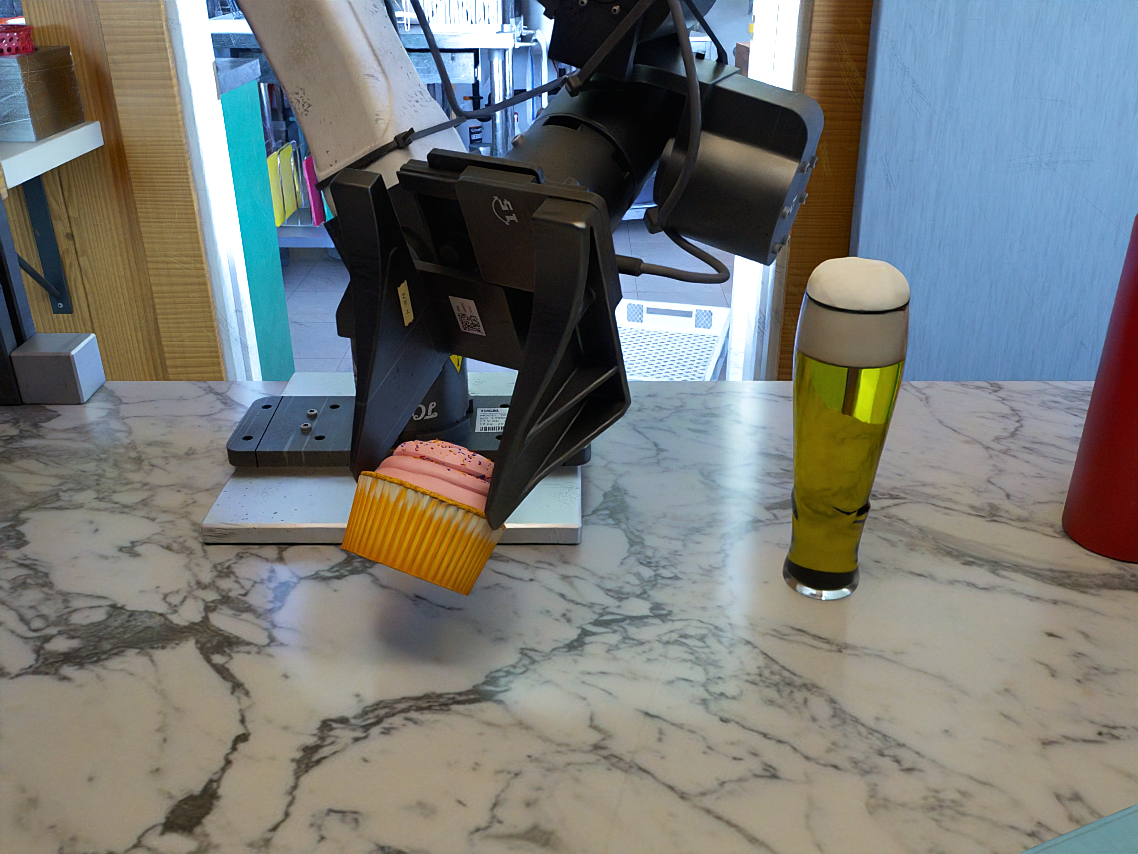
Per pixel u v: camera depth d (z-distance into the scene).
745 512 0.531
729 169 0.420
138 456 0.587
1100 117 1.380
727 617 0.451
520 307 0.428
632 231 4.280
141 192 1.518
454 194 0.390
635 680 0.414
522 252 0.386
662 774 0.368
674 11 0.382
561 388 0.399
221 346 1.644
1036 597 0.464
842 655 0.428
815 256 1.549
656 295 3.551
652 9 0.399
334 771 0.370
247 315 1.685
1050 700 0.403
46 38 1.437
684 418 0.631
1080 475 0.496
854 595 0.466
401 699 0.404
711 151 0.423
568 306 0.363
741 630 0.443
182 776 0.368
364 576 0.480
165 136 1.480
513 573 0.482
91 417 0.633
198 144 1.501
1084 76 1.362
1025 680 0.414
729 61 5.636
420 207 0.413
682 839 0.342
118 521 0.524
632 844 0.341
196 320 1.608
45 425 0.623
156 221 1.537
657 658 0.426
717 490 0.551
